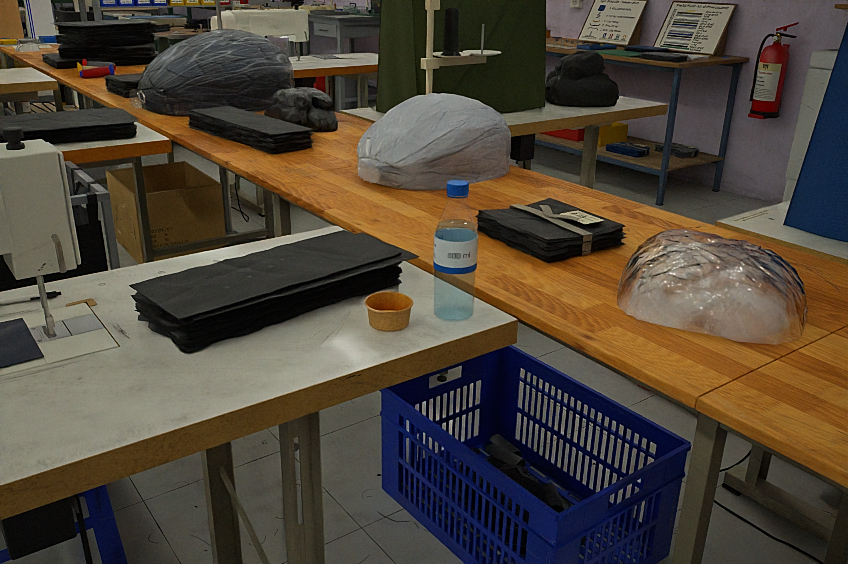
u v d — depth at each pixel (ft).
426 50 7.892
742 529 6.133
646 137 16.859
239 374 3.297
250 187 15.317
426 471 5.887
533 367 6.613
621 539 5.312
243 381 3.242
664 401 7.937
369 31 22.262
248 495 6.437
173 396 3.122
